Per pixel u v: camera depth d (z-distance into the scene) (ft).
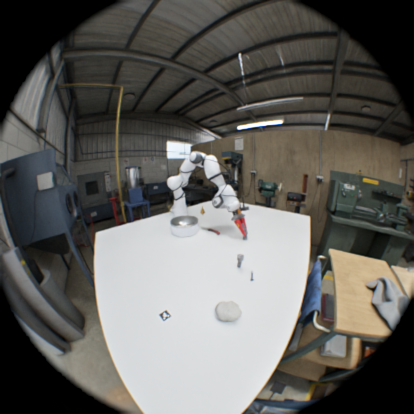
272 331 0.697
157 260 1.823
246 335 0.716
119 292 1.092
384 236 1.761
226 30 2.640
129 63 4.034
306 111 10.358
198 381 0.325
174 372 0.382
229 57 5.325
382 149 1.799
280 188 5.915
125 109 10.745
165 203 16.938
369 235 2.742
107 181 9.665
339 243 3.299
